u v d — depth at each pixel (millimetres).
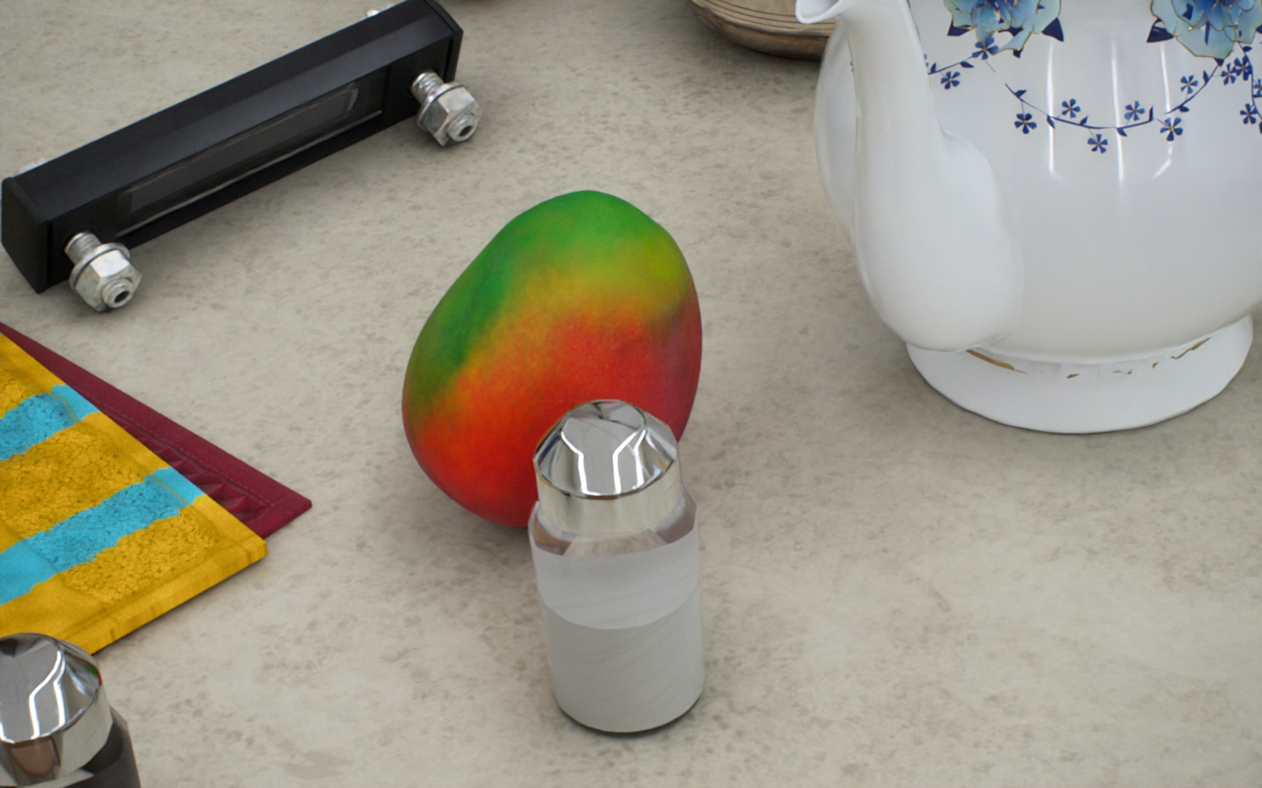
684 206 894
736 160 912
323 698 729
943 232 716
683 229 884
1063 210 722
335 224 901
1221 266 734
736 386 819
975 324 739
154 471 799
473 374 732
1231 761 687
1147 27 713
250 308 869
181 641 751
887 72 686
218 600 763
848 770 694
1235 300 748
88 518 784
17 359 846
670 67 960
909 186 706
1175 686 708
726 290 856
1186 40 715
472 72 968
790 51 945
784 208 888
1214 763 686
